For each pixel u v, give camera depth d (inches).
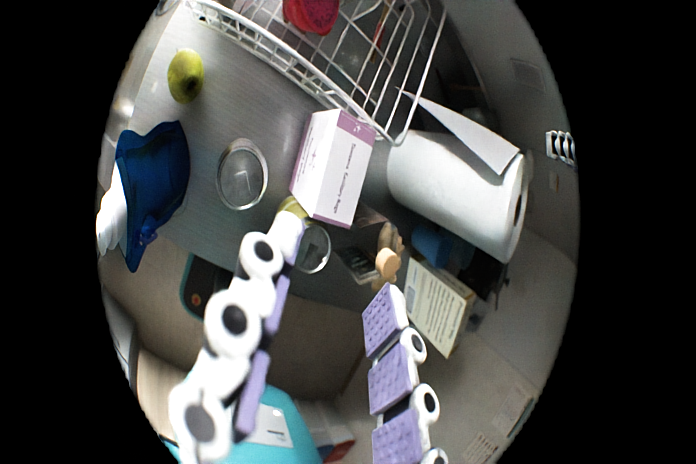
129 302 32.66
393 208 19.43
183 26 8.12
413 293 21.85
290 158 14.17
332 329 65.52
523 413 20.17
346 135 10.06
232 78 11.07
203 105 10.64
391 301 3.79
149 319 37.12
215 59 10.17
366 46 14.39
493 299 42.39
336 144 9.95
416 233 20.77
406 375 2.71
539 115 13.77
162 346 40.18
